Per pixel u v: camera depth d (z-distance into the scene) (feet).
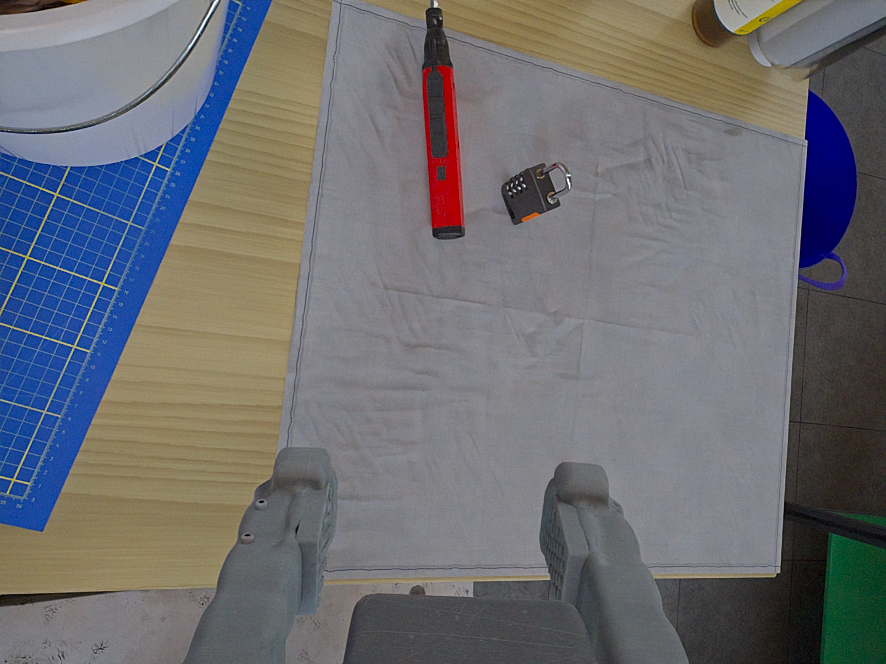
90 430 1.525
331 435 1.729
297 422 1.697
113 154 1.471
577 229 2.034
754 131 2.320
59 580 1.494
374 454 1.770
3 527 1.458
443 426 1.847
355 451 1.751
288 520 0.530
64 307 1.507
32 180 1.493
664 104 2.176
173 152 1.603
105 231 1.543
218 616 0.419
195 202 1.625
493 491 1.898
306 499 0.560
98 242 1.537
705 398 2.201
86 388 1.518
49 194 1.504
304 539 0.503
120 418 1.549
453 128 1.786
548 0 2.025
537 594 5.037
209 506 1.614
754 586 5.842
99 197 1.541
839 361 6.330
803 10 2.063
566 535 0.538
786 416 2.333
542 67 2.006
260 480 1.661
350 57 1.782
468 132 1.906
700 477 2.181
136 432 1.560
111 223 1.548
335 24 1.770
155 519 1.569
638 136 2.133
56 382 1.496
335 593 2.196
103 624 1.942
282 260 1.699
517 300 1.948
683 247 2.187
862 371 6.441
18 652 1.864
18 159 1.484
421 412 1.824
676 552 2.134
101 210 1.541
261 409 1.667
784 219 2.360
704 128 2.236
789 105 2.390
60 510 1.498
